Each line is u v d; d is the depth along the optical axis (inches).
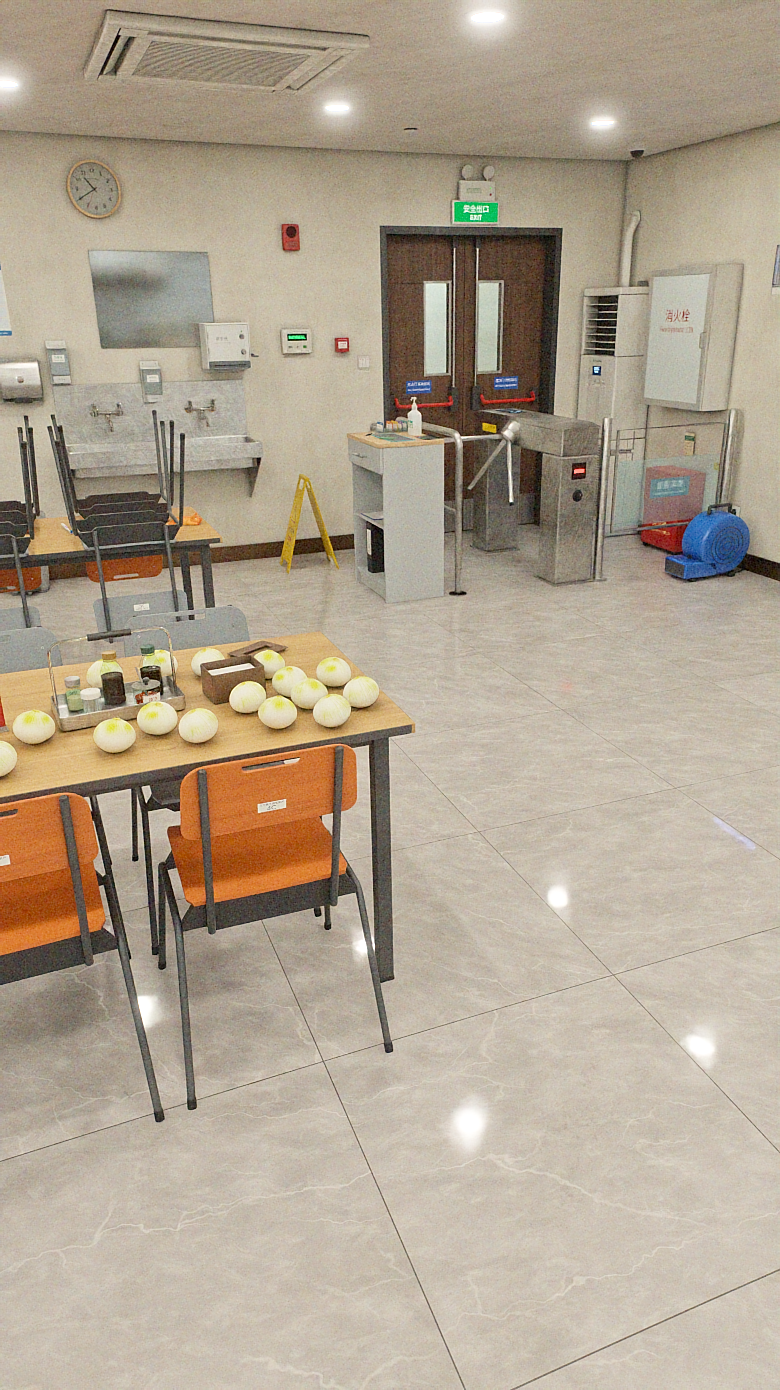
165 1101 84.11
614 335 273.05
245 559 266.49
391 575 223.28
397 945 103.85
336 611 219.77
